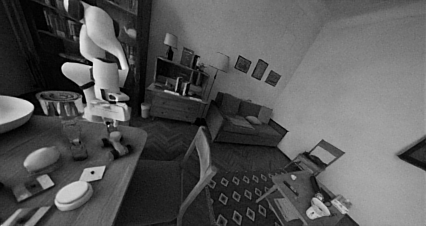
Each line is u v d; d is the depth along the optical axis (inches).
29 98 53.79
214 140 79.26
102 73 16.63
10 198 10.48
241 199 49.73
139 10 47.94
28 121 17.70
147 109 74.02
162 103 72.11
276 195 50.63
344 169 68.49
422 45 51.04
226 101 90.05
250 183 59.98
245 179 61.27
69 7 18.51
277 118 120.61
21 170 12.49
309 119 91.83
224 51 81.28
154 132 67.74
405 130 51.85
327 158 77.03
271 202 46.31
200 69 74.21
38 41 43.69
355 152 65.52
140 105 74.87
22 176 12.11
